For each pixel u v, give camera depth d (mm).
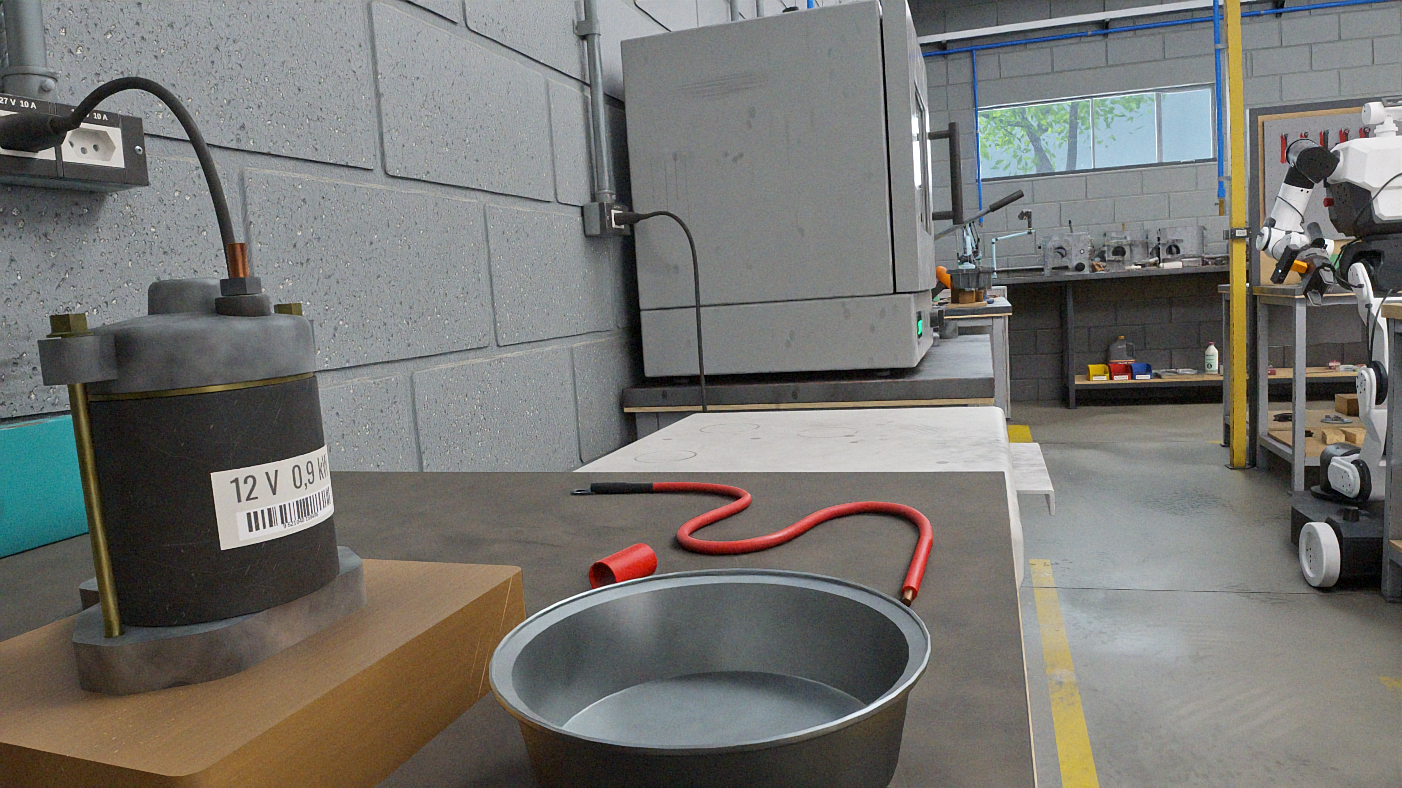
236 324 241
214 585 240
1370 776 1642
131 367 230
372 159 901
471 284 1073
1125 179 6614
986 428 1028
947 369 1436
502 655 222
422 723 260
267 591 248
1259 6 6177
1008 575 375
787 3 2940
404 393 942
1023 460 926
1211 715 1938
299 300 799
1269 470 4142
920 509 495
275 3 775
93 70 607
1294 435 3639
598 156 1394
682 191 1431
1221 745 1811
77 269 594
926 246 1535
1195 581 2778
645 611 267
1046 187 6800
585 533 493
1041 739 1905
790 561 417
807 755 176
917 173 1379
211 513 238
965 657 297
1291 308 4185
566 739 176
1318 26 6074
